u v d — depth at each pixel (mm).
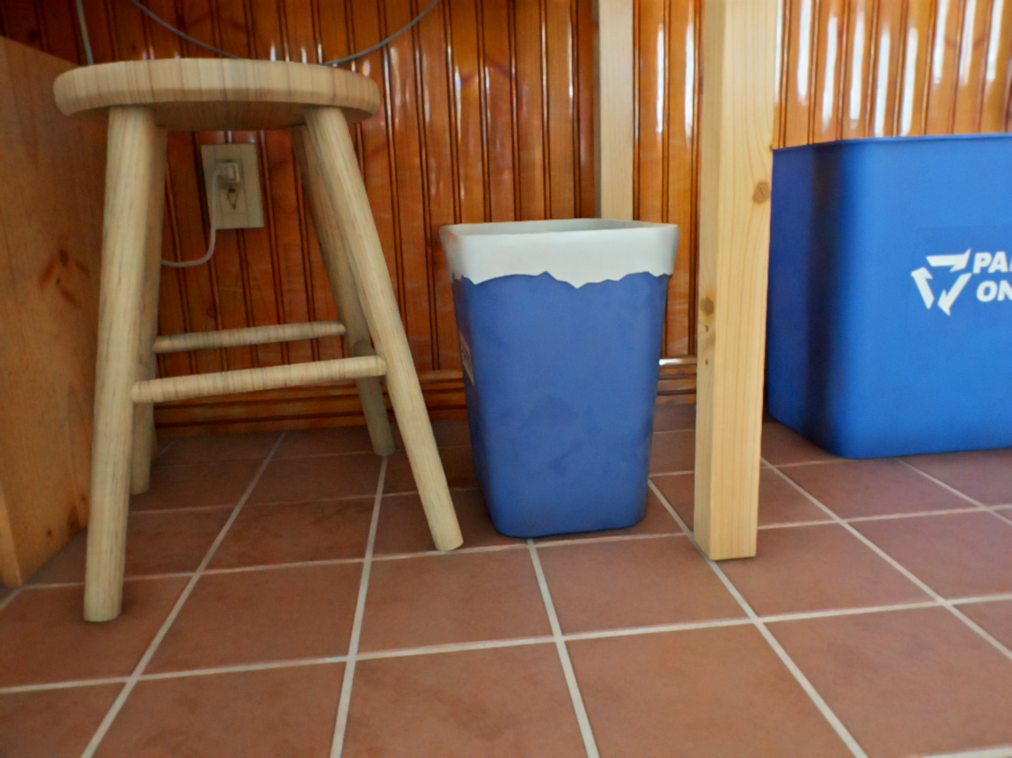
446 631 596
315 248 1102
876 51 1121
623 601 630
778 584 647
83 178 865
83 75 607
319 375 687
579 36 1073
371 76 1057
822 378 944
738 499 679
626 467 740
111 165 622
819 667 534
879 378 897
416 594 654
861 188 834
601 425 723
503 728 486
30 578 708
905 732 468
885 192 833
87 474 832
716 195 621
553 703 508
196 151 1056
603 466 736
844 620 590
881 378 897
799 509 794
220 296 1103
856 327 880
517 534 747
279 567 715
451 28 1054
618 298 689
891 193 834
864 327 877
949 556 683
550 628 595
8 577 689
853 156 830
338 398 1144
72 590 684
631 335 701
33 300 741
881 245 850
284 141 1065
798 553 700
